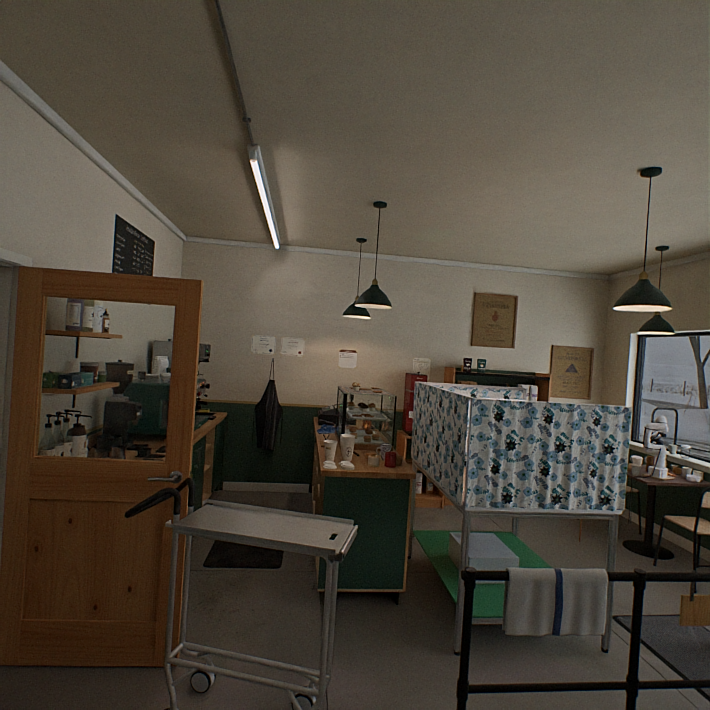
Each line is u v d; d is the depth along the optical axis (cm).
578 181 294.2
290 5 159.3
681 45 166.1
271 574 343.0
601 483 270.5
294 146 270.6
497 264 562.7
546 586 164.4
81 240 292.4
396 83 201.0
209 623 278.2
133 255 379.4
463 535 263.0
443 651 266.4
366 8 158.3
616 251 462.8
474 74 191.0
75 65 203.5
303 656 254.0
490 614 267.0
